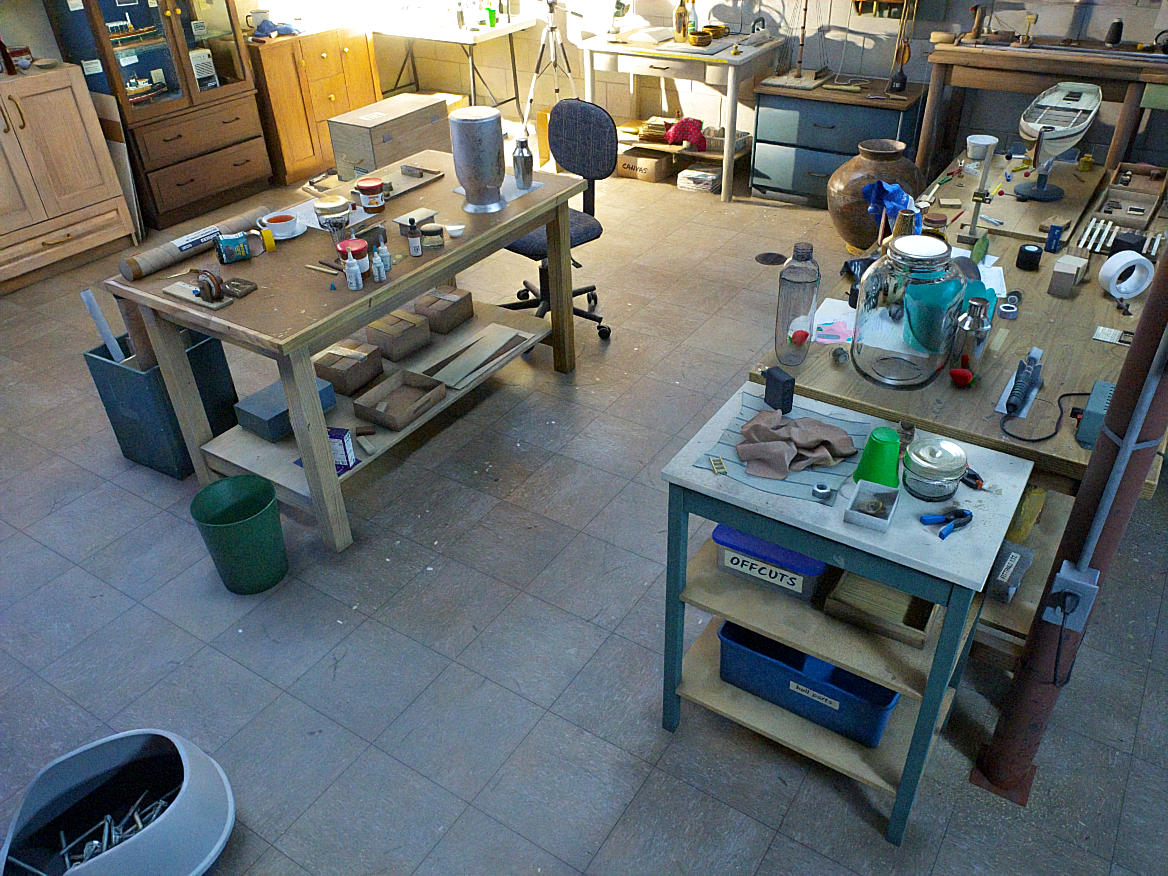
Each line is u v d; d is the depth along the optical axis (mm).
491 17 5537
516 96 6108
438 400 3104
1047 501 2528
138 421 3026
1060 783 2056
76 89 4325
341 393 3161
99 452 3247
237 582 2595
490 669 2372
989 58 4093
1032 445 1760
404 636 2476
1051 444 1761
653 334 3859
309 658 2422
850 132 4682
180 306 2465
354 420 3030
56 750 2207
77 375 3706
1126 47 4175
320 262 2672
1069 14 4307
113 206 4636
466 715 2254
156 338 2714
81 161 4440
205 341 3022
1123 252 2228
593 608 2543
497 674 2358
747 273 4335
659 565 2679
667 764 2122
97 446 3279
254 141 5275
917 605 1880
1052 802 2018
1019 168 2984
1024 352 2054
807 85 4746
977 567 1515
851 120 4649
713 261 4460
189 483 3079
